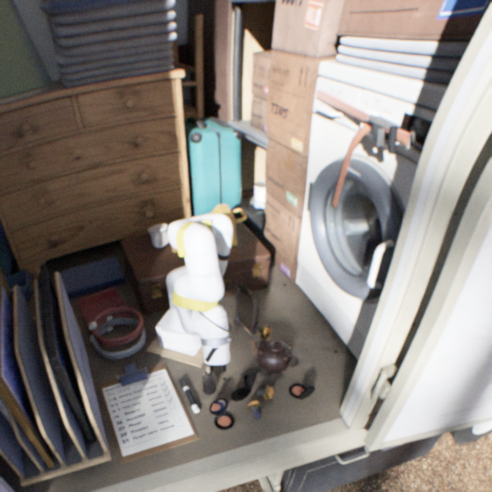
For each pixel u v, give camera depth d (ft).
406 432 3.459
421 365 2.581
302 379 4.104
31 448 3.347
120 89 3.316
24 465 3.627
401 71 1.964
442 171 1.554
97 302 4.909
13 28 2.848
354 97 2.318
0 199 4.086
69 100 3.274
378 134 1.942
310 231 3.988
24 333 3.272
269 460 3.793
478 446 6.783
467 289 1.965
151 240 4.739
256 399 4.011
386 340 2.760
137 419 3.960
